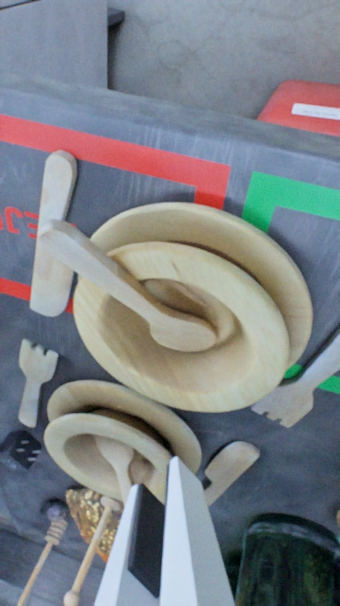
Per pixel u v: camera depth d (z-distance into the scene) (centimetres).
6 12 60.6
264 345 20.2
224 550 46.1
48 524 58.7
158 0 94.2
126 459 33.4
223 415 30.7
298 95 84.7
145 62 103.2
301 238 20.0
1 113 20.6
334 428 28.0
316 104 80.0
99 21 87.4
